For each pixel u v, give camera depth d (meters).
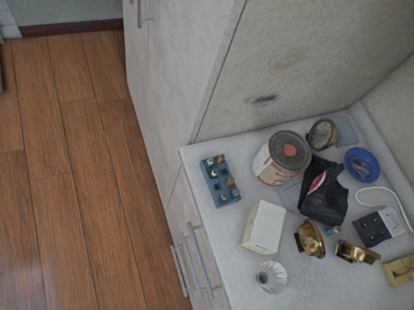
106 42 1.934
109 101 1.767
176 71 0.734
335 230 0.727
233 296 0.662
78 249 1.419
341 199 0.758
